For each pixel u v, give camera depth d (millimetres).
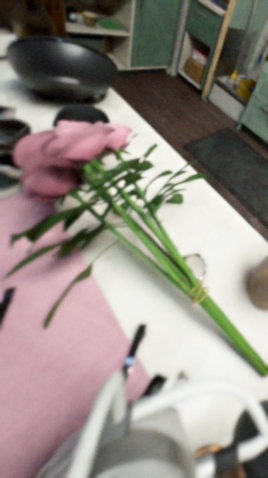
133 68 2051
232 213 414
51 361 208
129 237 313
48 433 181
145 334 246
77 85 398
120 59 2030
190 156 1627
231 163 1746
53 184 235
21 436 175
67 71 381
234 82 2369
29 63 360
